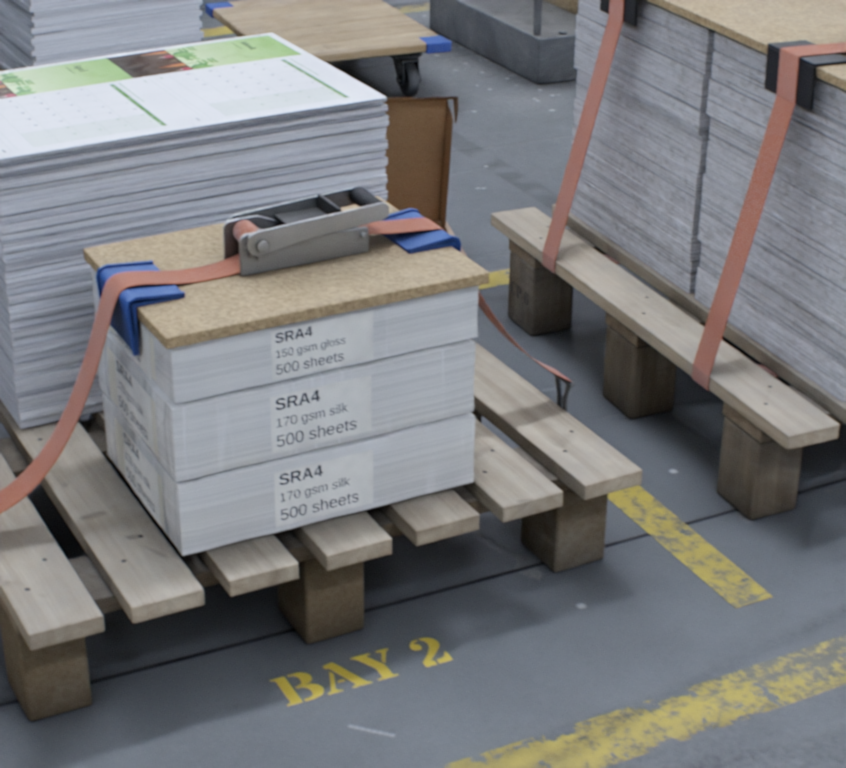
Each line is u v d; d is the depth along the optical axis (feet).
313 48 10.879
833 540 6.377
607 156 7.678
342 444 5.509
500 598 6.023
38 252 5.886
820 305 6.383
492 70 11.897
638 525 6.470
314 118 6.175
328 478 5.504
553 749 5.265
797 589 6.078
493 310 8.225
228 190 6.127
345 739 5.308
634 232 7.602
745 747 5.276
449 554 6.279
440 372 5.551
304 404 5.344
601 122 7.680
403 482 5.661
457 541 6.359
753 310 6.833
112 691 5.509
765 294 6.742
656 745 5.288
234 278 5.390
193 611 5.929
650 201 7.407
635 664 5.673
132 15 9.982
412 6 13.505
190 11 10.151
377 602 5.994
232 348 5.144
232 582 5.271
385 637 5.805
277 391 5.286
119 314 5.296
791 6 6.862
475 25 12.211
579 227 8.006
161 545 5.443
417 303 5.406
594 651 5.739
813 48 6.213
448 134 8.488
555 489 5.785
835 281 6.275
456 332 5.523
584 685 5.569
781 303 6.650
